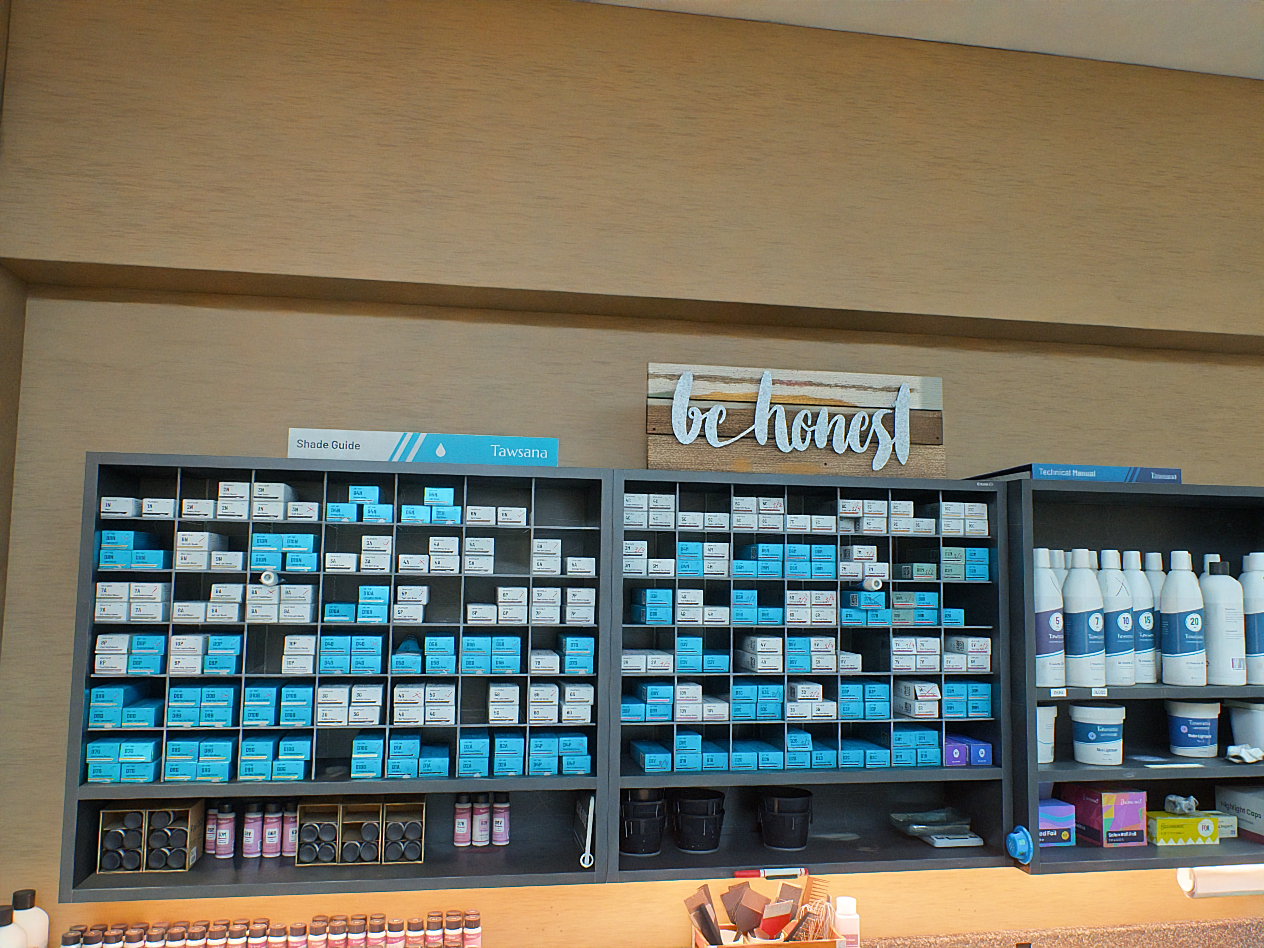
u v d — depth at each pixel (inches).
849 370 89.22
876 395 79.56
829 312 83.54
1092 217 87.27
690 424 76.74
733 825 83.37
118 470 72.64
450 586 81.14
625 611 83.42
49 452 77.18
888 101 84.86
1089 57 88.54
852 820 85.17
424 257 76.85
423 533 81.14
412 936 74.71
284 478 77.45
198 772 68.70
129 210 73.39
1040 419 92.04
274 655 78.33
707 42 82.48
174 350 79.45
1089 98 88.30
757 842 80.49
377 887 69.20
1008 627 79.06
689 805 76.82
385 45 77.80
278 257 74.95
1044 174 86.83
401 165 77.17
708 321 87.06
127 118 73.95
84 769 67.54
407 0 78.42
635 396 85.62
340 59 77.09
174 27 75.13
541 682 76.53
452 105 78.29
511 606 73.40
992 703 79.67
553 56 80.08
